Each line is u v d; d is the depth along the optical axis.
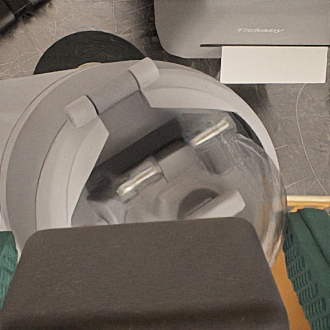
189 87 0.241
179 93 0.240
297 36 0.545
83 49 0.574
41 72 0.566
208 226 0.128
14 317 0.102
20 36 0.587
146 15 0.607
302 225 0.231
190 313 0.101
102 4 0.602
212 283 0.107
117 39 0.580
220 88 0.246
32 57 0.586
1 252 0.226
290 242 0.232
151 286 0.107
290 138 0.614
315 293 0.199
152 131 0.250
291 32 0.537
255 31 0.531
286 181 0.608
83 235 0.127
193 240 0.122
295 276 0.232
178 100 0.240
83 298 0.105
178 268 0.113
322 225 0.229
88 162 0.232
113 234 0.127
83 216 0.245
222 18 0.505
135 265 0.115
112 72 0.245
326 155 0.617
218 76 0.610
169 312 0.101
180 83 0.241
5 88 0.341
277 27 0.526
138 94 0.248
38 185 0.236
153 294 0.105
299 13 0.506
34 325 0.100
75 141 0.232
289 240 0.233
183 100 0.240
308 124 0.618
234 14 0.500
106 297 0.105
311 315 0.206
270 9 0.500
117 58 0.578
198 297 0.103
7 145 0.268
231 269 0.111
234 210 0.220
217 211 0.218
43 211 0.235
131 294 0.105
